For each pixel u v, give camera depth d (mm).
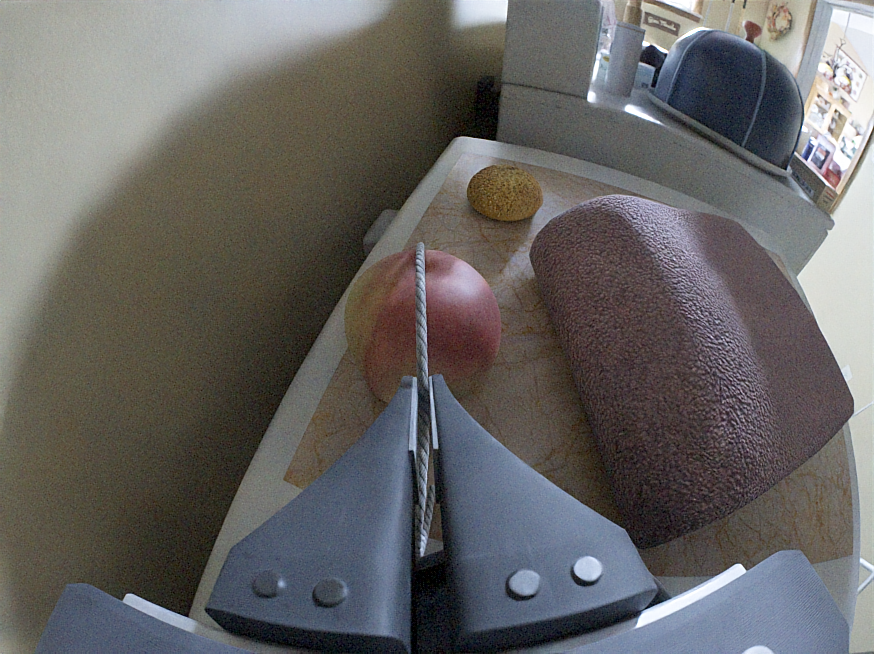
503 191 270
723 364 123
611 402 151
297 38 182
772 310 165
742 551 122
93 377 117
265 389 294
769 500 137
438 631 111
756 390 112
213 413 227
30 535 59
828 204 296
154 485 166
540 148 480
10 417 62
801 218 339
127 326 138
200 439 214
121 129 96
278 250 267
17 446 64
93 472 115
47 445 84
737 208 404
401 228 287
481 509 50
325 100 252
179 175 146
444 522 51
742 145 326
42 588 53
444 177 342
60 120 59
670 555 131
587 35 309
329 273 365
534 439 178
